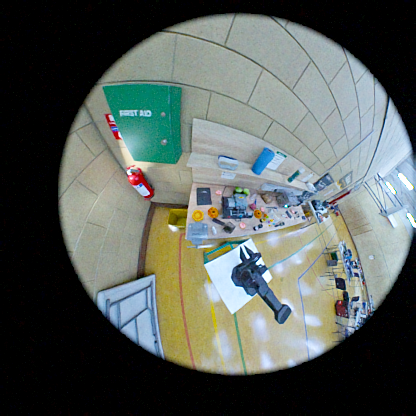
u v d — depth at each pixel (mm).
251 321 687
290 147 670
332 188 1815
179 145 487
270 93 315
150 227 1005
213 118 422
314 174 1055
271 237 1824
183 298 669
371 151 589
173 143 394
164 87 155
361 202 5056
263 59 164
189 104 318
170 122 285
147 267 692
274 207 1137
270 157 574
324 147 652
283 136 574
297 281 1349
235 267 555
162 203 1170
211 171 795
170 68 139
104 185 300
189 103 314
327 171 1020
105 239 271
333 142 584
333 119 385
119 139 286
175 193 1026
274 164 822
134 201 695
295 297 1094
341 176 1265
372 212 3814
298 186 1015
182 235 1190
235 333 512
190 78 208
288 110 396
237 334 504
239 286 474
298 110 387
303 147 667
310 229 2615
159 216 1164
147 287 481
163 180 779
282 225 1016
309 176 1088
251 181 1029
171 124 301
